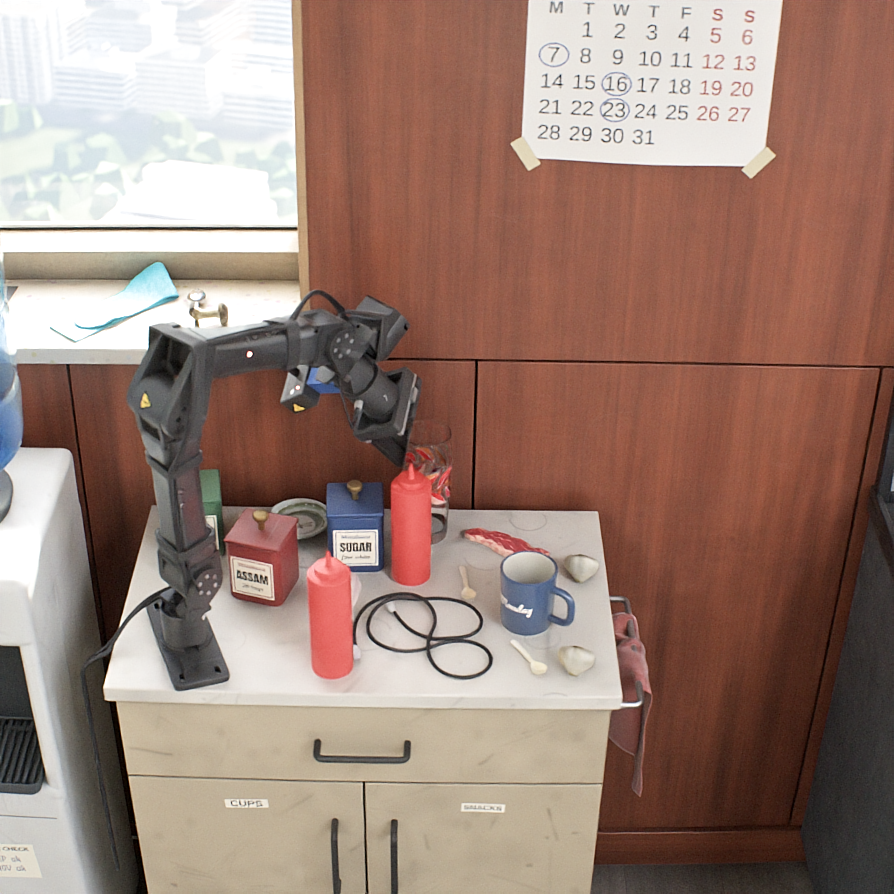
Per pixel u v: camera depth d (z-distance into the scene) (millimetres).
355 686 2017
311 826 2154
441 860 2192
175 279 2396
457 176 2095
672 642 2536
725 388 2274
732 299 2194
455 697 2007
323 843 2173
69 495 2213
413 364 2252
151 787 2115
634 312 2206
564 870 2204
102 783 2152
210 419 2303
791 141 2063
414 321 2215
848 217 2123
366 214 2125
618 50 1994
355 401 2098
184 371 1835
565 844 2174
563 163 2084
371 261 2164
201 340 1826
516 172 2091
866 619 2347
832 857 2489
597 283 2182
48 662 2088
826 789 2552
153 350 1874
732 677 2579
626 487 2369
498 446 2329
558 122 2049
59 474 2177
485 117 2048
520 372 2260
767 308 2202
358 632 2110
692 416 2300
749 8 1960
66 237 2411
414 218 2128
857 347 2235
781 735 2653
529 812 2138
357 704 2014
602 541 2424
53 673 2116
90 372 2260
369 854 2186
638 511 2393
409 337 2229
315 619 1980
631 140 2056
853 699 2406
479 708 2017
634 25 1975
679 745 2663
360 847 2178
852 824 2377
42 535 2064
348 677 2032
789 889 2759
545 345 2236
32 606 2003
